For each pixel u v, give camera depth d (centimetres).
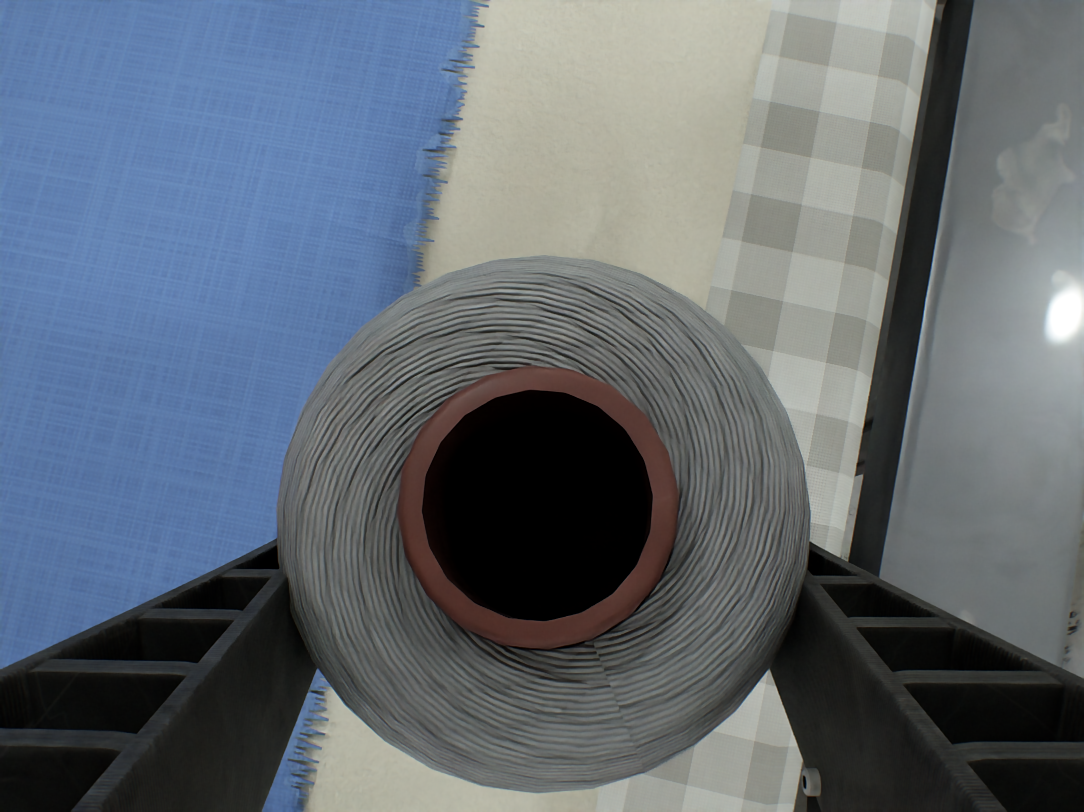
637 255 21.2
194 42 22.2
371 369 9.8
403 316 9.9
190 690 7.2
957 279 22.4
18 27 22.5
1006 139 23.0
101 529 20.2
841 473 20.6
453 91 21.8
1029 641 20.9
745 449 9.5
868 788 7.6
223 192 21.5
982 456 21.7
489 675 9.2
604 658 9.2
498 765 9.1
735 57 22.0
